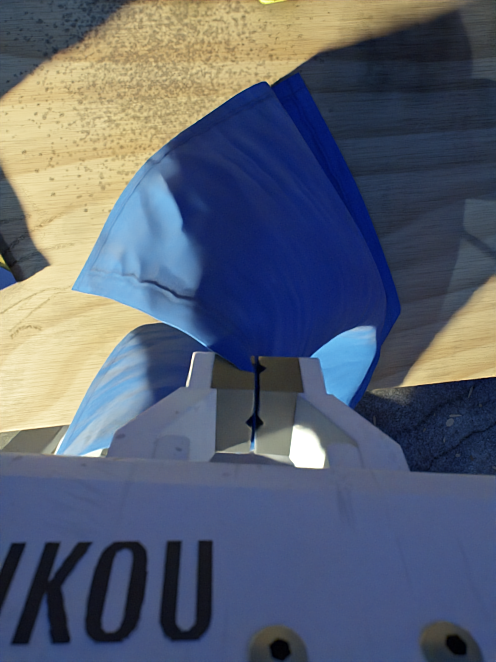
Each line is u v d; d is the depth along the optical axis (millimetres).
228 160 193
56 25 235
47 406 258
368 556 61
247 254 147
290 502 68
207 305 131
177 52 241
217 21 241
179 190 174
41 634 51
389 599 57
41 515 64
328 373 259
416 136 257
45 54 236
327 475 74
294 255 158
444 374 275
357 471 75
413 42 251
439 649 51
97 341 256
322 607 55
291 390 107
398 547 63
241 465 75
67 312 252
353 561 61
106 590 56
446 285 269
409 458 1016
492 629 54
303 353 157
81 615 53
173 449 87
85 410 201
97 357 257
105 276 175
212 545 61
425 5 249
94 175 245
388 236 262
